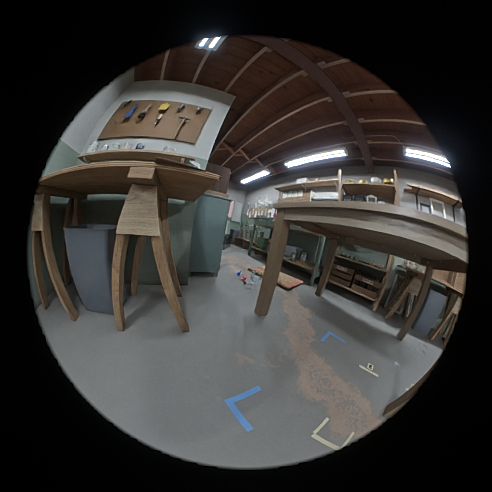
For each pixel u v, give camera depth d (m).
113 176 0.224
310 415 0.123
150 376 0.205
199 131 0.669
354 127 0.507
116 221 0.573
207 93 0.492
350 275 1.321
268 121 1.150
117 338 0.270
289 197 2.603
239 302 0.940
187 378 0.271
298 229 1.769
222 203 1.172
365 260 1.306
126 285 0.680
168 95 0.321
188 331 0.529
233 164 2.995
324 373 0.326
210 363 0.378
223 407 0.183
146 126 0.408
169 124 0.510
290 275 1.883
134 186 0.272
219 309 0.799
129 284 0.710
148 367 0.239
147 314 0.527
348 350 0.439
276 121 1.024
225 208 1.203
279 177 3.094
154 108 0.339
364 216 0.305
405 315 0.525
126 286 0.669
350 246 1.530
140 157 0.502
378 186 0.832
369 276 1.162
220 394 0.238
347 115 0.408
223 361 0.405
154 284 0.851
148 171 0.238
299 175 2.355
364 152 0.773
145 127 0.408
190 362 0.353
